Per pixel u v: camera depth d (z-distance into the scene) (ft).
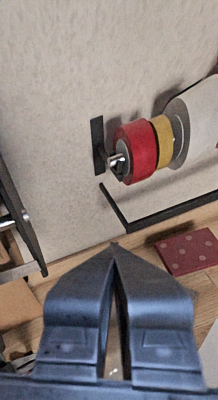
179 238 2.044
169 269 1.905
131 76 1.255
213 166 1.903
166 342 0.228
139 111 1.383
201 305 1.911
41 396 0.209
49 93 1.180
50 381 0.220
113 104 1.308
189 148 1.181
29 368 1.513
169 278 0.273
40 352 0.234
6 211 1.590
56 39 1.086
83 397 0.205
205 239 1.997
